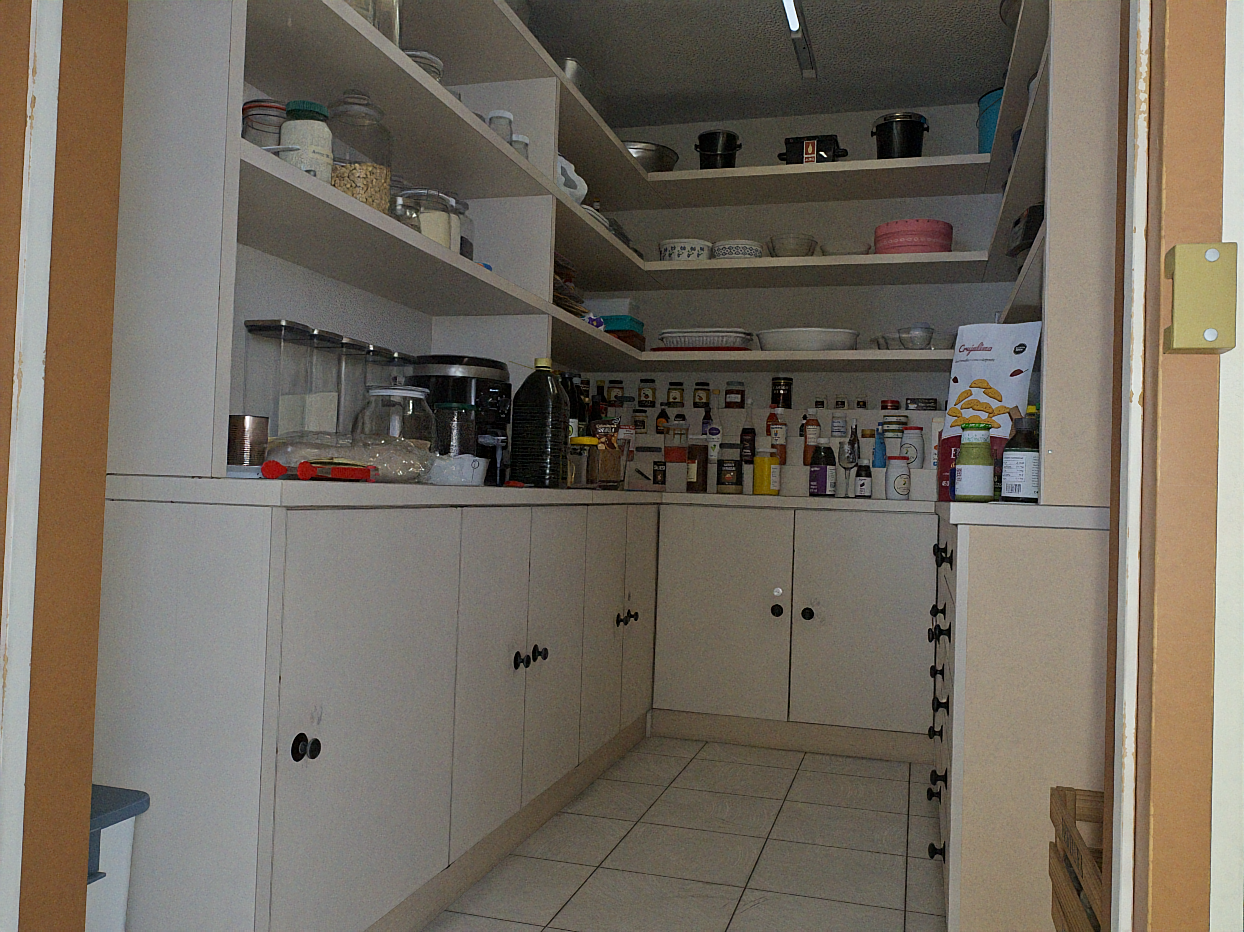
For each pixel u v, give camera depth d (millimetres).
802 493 3722
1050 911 1771
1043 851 1778
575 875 2339
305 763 1587
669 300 4203
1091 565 1772
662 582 3683
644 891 2259
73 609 1024
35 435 964
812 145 3716
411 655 1913
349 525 1693
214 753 1503
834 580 3513
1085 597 1773
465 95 2974
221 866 1493
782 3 3092
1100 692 1761
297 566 1554
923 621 3427
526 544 2461
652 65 3644
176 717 1523
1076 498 1783
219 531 1514
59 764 1012
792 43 3430
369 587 1760
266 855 1497
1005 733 1802
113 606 1562
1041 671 1789
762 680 3570
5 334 940
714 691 3616
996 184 3747
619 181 3863
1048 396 1801
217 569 1512
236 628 1500
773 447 3775
